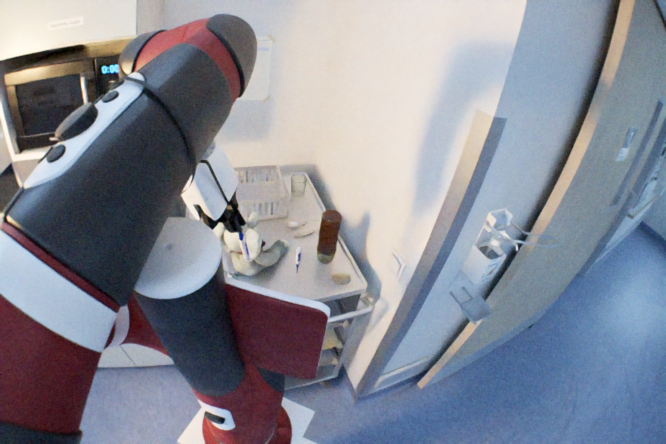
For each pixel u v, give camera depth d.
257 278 0.926
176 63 0.181
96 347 0.101
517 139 0.628
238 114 1.326
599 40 0.577
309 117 1.485
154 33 0.277
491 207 0.735
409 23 0.766
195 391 0.271
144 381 1.160
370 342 1.142
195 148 0.189
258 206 1.133
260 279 0.925
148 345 0.351
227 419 0.311
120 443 0.812
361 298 0.982
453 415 1.324
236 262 0.909
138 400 1.054
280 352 0.272
